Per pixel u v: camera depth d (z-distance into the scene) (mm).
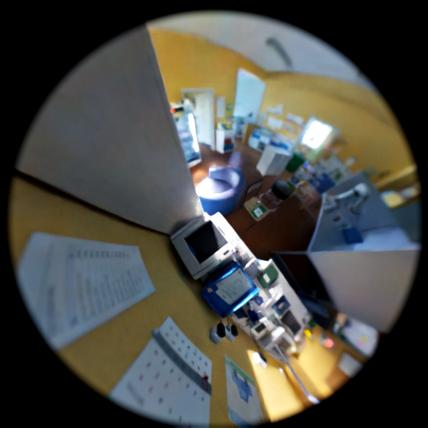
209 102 1168
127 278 151
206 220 578
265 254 1330
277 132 1970
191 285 481
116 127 63
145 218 355
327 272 360
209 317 328
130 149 122
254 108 1775
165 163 231
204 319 288
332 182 1247
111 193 156
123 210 230
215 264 468
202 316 299
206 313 344
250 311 453
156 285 247
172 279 367
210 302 383
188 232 547
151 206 333
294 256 1258
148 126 108
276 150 1338
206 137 2457
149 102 65
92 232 111
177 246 509
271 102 1209
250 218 1606
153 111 86
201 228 598
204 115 1651
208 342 167
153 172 226
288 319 366
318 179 1136
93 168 78
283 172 2283
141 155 156
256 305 495
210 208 1277
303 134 1163
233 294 419
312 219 1562
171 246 636
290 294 491
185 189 407
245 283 444
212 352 129
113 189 155
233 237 751
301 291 818
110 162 104
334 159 944
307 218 1578
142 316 110
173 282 355
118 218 244
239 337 300
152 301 176
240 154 2613
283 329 301
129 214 265
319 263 439
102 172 102
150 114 88
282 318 388
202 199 1099
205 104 1280
